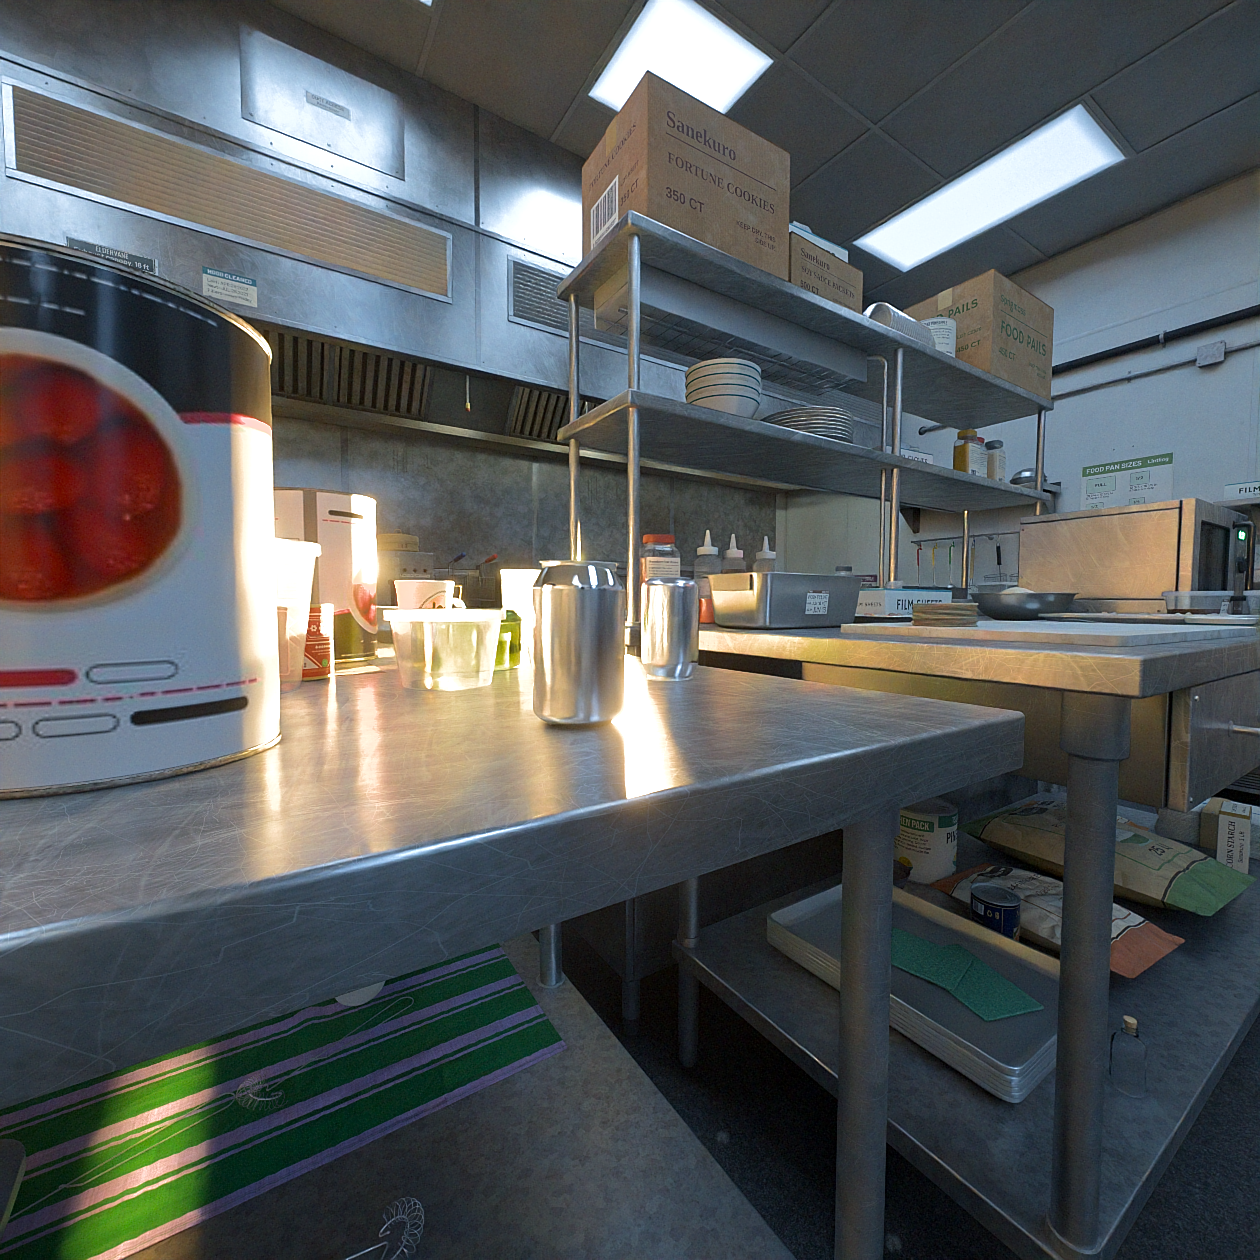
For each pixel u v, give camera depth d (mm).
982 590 4032
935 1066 846
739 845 285
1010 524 3872
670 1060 1180
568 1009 990
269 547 337
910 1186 926
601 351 2925
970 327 1933
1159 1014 955
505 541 3973
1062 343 3595
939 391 1960
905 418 4480
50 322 244
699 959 1099
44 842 202
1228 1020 942
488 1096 815
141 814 229
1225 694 710
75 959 151
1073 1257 591
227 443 299
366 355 3181
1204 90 2454
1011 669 602
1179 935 1184
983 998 921
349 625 803
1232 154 2801
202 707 289
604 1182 694
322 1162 717
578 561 382
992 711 457
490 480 3896
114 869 182
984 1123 753
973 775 411
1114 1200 656
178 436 276
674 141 1173
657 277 1246
